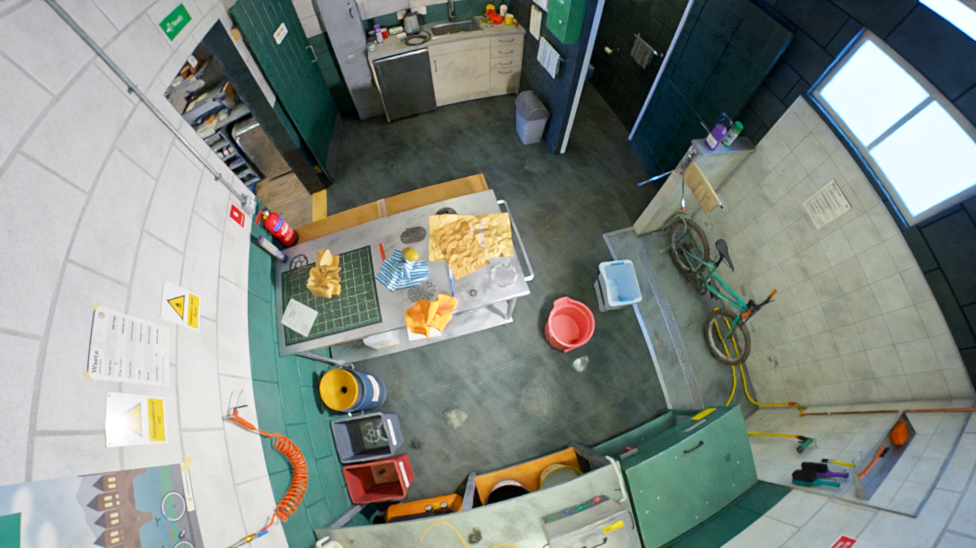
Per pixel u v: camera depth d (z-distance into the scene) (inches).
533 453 79.77
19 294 10.31
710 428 48.43
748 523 34.08
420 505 65.71
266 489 36.64
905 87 23.31
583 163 116.77
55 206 14.11
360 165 117.43
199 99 73.70
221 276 43.74
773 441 54.72
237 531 26.42
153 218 28.68
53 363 12.30
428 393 86.46
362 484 68.64
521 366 89.30
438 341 84.97
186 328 32.38
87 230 17.89
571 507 45.18
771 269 70.02
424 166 116.16
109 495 13.18
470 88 122.51
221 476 28.91
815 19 32.70
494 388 87.03
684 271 94.95
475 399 85.88
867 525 17.63
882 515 17.07
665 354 89.20
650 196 111.48
